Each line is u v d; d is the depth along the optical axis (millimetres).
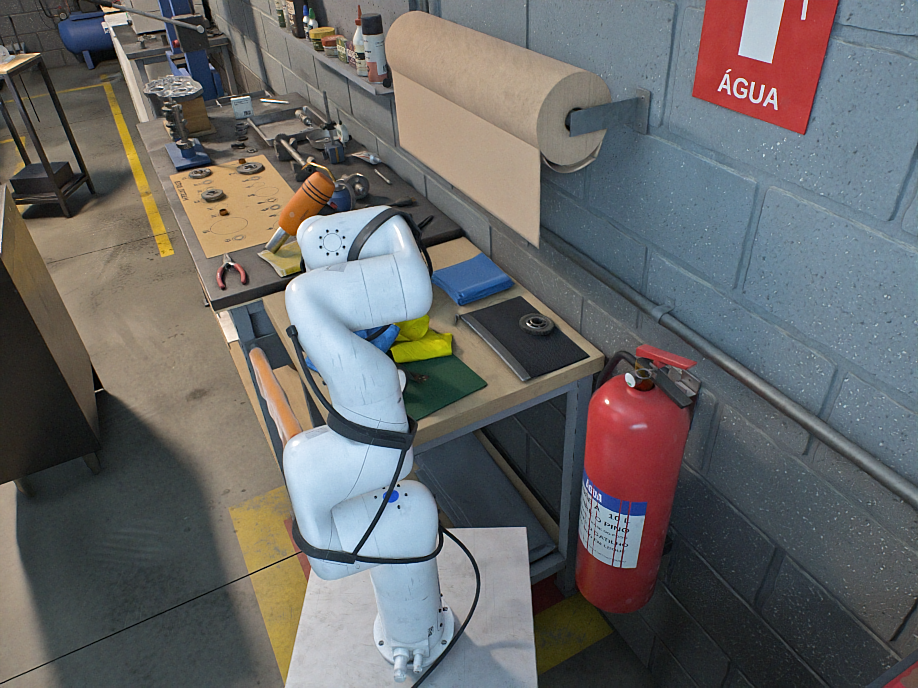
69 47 7103
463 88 1226
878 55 739
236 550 2130
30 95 6571
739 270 1028
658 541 1296
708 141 998
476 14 1465
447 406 1319
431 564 897
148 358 2976
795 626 1175
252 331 1754
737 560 1263
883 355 853
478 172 1305
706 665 1486
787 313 969
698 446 1258
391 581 886
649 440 1111
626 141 1161
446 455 2142
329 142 2325
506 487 2016
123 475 2415
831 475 994
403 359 1419
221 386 2793
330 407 719
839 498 994
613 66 1129
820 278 900
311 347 750
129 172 4777
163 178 2286
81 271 3646
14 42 7171
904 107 732
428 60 1327
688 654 1542
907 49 713
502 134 1173
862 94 769
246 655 1847
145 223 4088
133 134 5444
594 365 1423
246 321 1730
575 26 1183
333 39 2103
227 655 1850
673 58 1010
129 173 4762
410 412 1306
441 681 969
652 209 1158
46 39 7292
